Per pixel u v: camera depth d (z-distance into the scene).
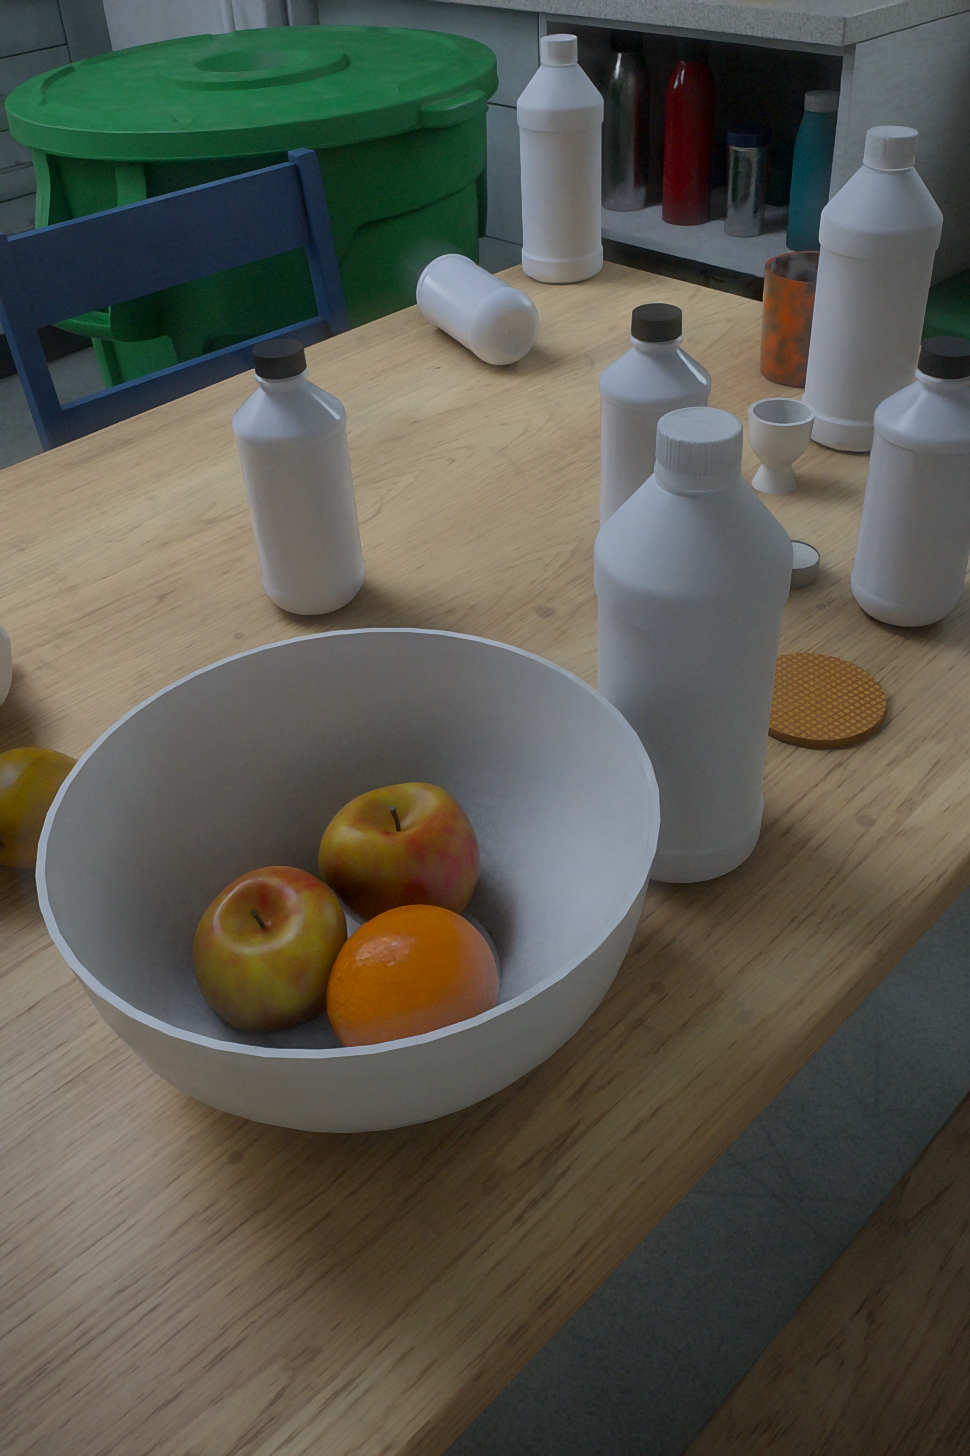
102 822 0.544
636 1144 0.504
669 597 0.508
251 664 0.592
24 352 1.289
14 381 3.094
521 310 1.089
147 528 0.926
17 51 2.739
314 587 0.795
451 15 2.157
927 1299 0.745
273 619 0.820
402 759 0.627
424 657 0.603
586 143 1.207
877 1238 0.777
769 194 2.210
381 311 1.705
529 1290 0.458
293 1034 0.550
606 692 0.570
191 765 0.591
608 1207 0.483
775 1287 1.209
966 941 1.539
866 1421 0.692
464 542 0.886
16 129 1.616
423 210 1.673
